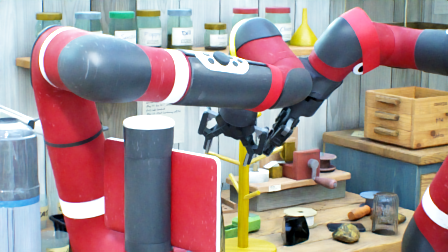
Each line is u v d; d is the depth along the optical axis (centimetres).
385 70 339.5
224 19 299.1
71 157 175.7
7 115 264.5
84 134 175.6
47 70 165.8
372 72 336.3
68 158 175.8
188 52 167.9
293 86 181.2
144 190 163.4
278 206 284.4
